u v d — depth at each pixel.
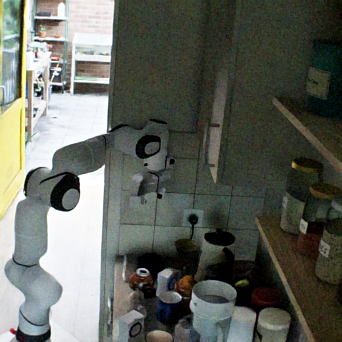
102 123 7.511
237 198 2.312
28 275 1.784
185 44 2.090
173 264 2.341
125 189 2.264
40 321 1.841
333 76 1.235
